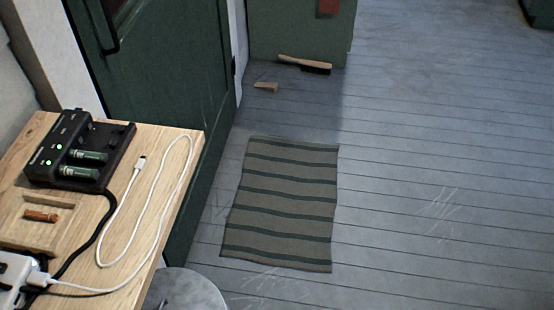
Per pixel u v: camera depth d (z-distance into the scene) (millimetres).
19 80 681
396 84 2229
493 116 2076
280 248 1615
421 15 2644
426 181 1824
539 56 2387
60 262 542
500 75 2276
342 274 1553
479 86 2218
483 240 1643
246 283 1531
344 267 1570
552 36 2517
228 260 1588
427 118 2068
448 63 2340
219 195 1776
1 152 666
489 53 2399
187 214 1518
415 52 2404
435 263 1582
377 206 1742
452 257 1598
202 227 1678
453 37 2497
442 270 1564
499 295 1502
